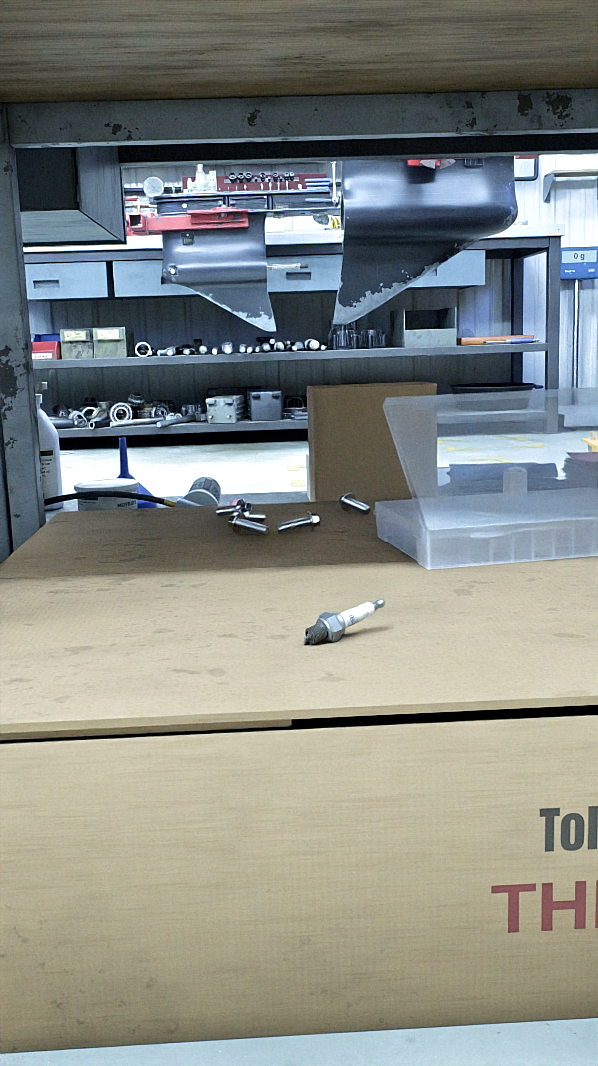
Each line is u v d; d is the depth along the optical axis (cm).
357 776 64.9
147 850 65.2
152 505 199.3
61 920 65.9
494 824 66.0
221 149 197.9
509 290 507.8
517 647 74.7
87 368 505.8
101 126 129.5
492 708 64.5
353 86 126.1
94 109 129.0
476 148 200.0
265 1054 66.5
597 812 66.1
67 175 154.0
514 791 65.6
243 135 130.4
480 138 199.7
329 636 76.9
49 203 154.7
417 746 64.7
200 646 77.6
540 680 67.6
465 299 507.7
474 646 75.3
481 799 65.6
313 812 65.2
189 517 134.4
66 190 154.4
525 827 66.1
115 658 75.4
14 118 128.8
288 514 134.1
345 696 65.8
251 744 64.2
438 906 66.9
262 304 403.1
